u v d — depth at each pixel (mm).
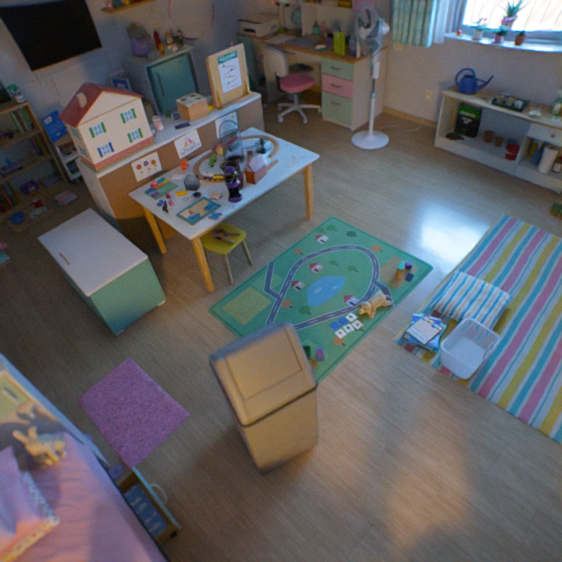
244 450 2170
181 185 2918
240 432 2049
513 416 2150
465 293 2630
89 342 2756
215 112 3187
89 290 2442
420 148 4058
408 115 4447
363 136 4233
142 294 2744
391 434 2158
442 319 2626
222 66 3064
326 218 3436
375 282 2893
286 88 4400
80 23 3665
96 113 2516
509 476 1946
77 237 2808
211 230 2967
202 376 2501
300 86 4373
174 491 2051
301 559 1795
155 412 2360
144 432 2278
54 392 2507
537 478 1928
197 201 2748
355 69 3948
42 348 2754
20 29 3406
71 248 2732
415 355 2468
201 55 4844
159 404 2393
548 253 2932
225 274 3086
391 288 2842
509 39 3350
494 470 1973
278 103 5050
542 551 1752
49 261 3377
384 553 1780
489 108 3410
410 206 3446
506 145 3569
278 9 4797
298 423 1856
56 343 2774
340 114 4369
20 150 3904
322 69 4191
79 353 2700
